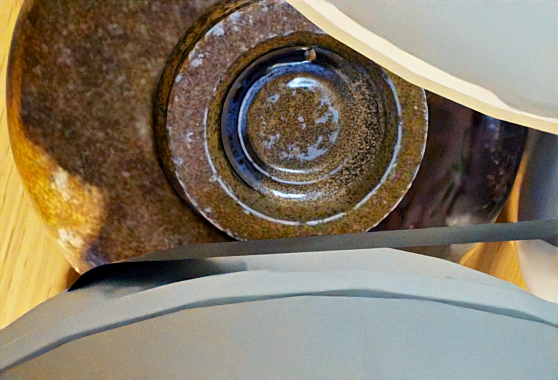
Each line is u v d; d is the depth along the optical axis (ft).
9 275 1.096
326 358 0.204
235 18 0.842
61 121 0.908
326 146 0.893
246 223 0.873
